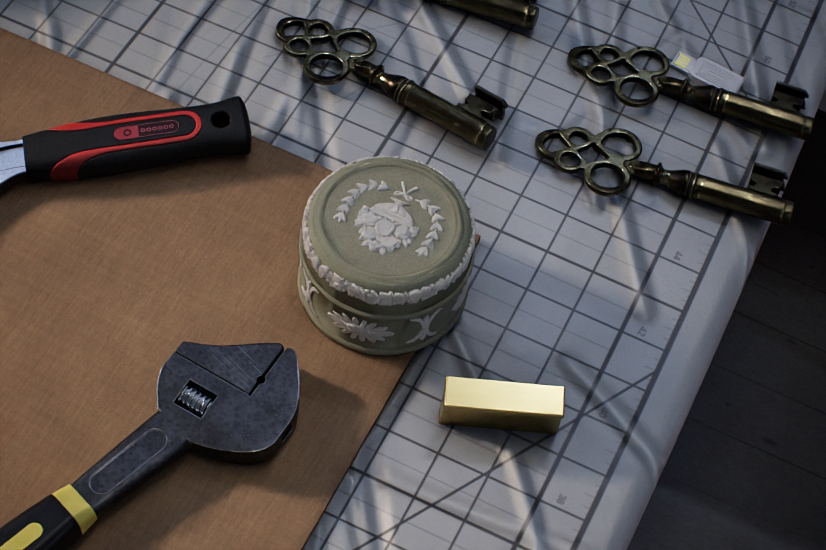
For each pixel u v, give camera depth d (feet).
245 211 2.534
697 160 2.683
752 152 2.703
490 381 2.321
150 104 2.637
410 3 2.824
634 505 2.329
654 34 2.833
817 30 2.878
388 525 2.275
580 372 2.438
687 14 2.868
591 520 2.304
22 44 2.689
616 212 2.609
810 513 5.737
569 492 2.326
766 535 5.676
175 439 2.251
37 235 2.479
